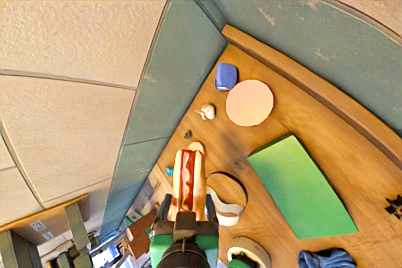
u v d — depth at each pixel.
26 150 0.211
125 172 0.552
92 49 0.180
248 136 0.365
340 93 0.198
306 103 0.273
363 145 0.223
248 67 0.337
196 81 0.406
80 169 0.350
